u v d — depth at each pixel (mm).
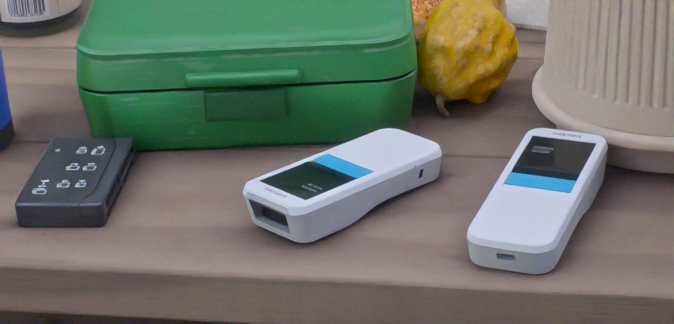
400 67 1014
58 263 922
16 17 1218
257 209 938
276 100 1015
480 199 963
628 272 881
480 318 885
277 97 1014
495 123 1055
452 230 932
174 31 1020
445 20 1062
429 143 988
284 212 912
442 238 924
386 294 889
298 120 1028
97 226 956
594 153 950
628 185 969
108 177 979
